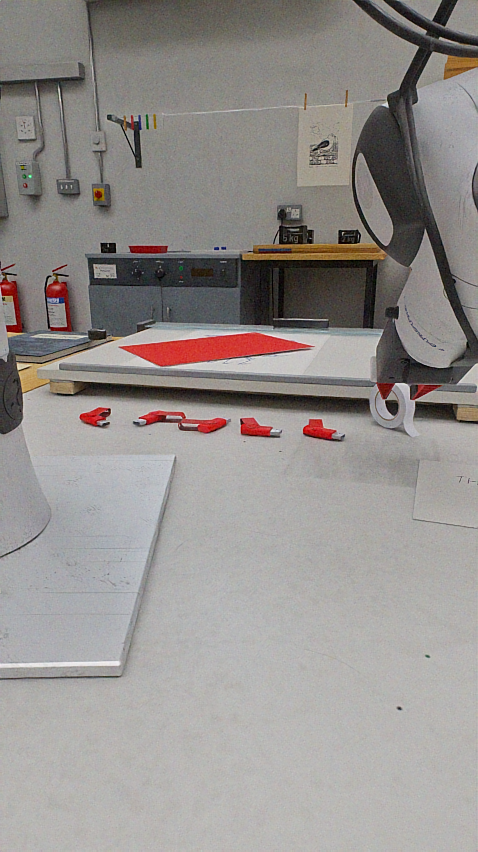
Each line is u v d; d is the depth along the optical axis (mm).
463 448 666
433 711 299
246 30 3305
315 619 369
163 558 440
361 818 245
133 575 401
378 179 400
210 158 3559
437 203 371
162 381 848
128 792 257
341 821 244
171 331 1254
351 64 3221
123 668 326
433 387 642
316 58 3256
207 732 286
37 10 3570
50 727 291
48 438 709
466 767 268
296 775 264
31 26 3607
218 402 861
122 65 3534
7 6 3610
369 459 634
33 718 296
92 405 850
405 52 3141
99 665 319
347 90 2957
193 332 1237
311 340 1128
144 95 3551
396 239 411
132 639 352
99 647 331
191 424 759
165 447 675
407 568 425
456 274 375
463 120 371
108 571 406
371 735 284
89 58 3572
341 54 3219
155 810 249
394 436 707
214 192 3613
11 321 4095
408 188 388
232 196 3592
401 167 389
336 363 920
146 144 3634
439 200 369
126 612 361
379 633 356
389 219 407
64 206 3896
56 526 470
